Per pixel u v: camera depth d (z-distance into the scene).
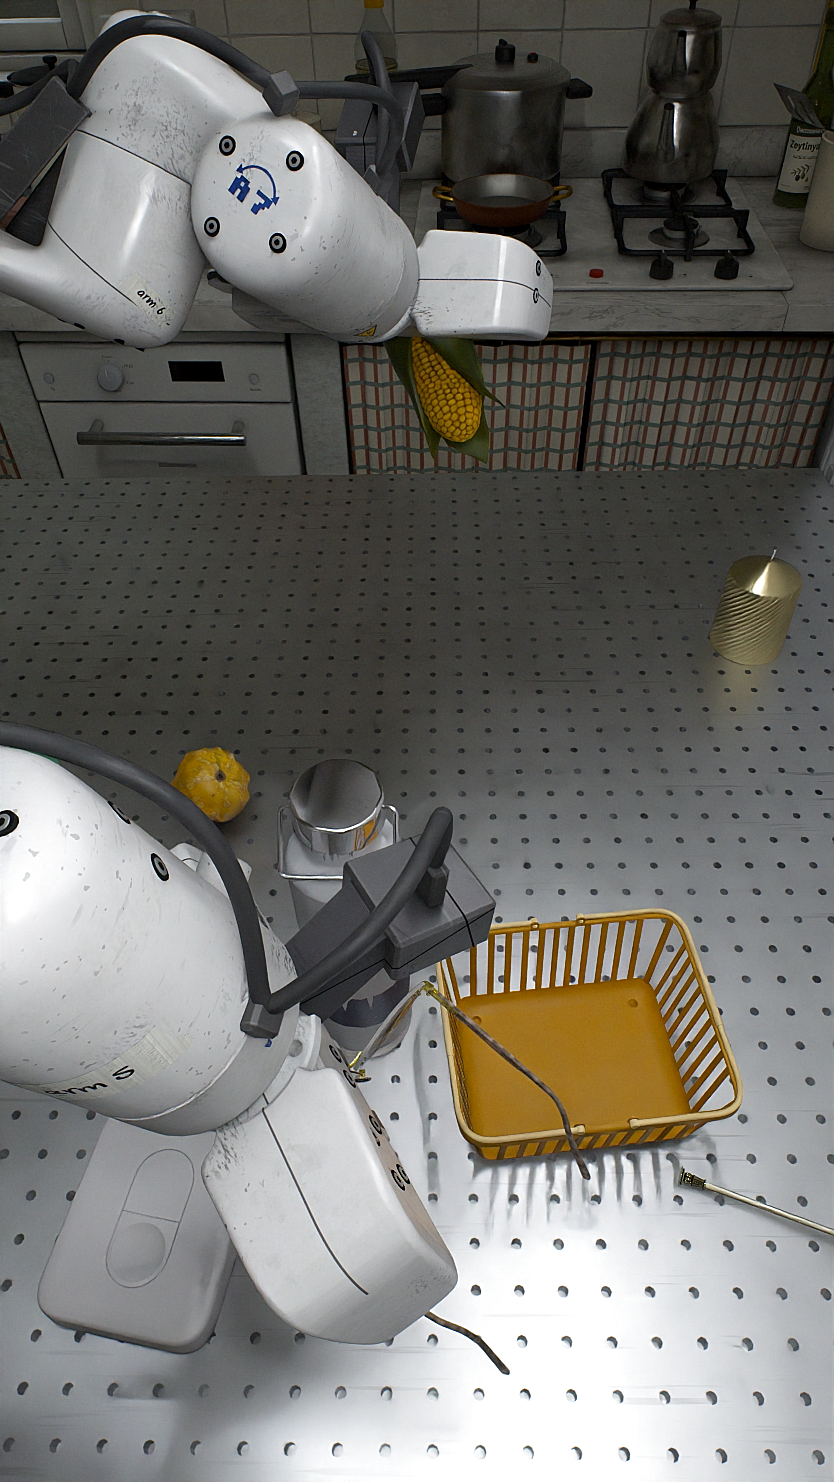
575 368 1.526
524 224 1.503
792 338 1.469
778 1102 0.616
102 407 1.610
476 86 1.524
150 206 0.429
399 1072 0.636
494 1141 0.523
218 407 1.597
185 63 0.407
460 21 1.660
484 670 0.909
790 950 0.692
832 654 0.913
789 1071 0.630
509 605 0.976
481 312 0.533
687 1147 0.598
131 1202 0.561
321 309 0.464
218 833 0.257
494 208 1.469
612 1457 0.491
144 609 0.987
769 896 0.725
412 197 1.762
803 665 0.903
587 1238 0.563
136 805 0.803
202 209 0.416
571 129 1.765
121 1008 0.232
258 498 1.127
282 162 0.401
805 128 1.582
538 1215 0.572
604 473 1.147
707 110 1.574
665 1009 0.663
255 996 0.274
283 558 1.043
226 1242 0.545
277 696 0.891
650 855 0.754
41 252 0.445
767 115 1.737
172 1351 0.522
